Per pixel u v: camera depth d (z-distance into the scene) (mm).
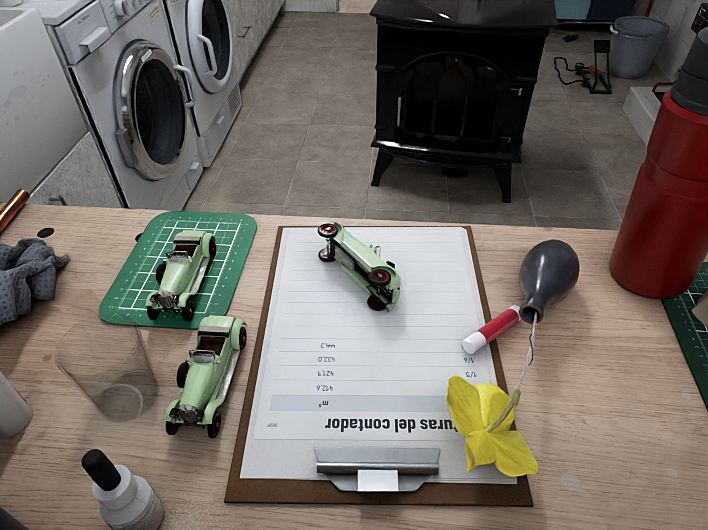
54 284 518
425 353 469
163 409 436
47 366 470
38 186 1240
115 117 1550
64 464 403
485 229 602
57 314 515
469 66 1763
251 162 2322
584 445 408
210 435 404
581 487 385
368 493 380
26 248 554
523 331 492
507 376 456
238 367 466
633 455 402
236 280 542
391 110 1958
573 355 471
